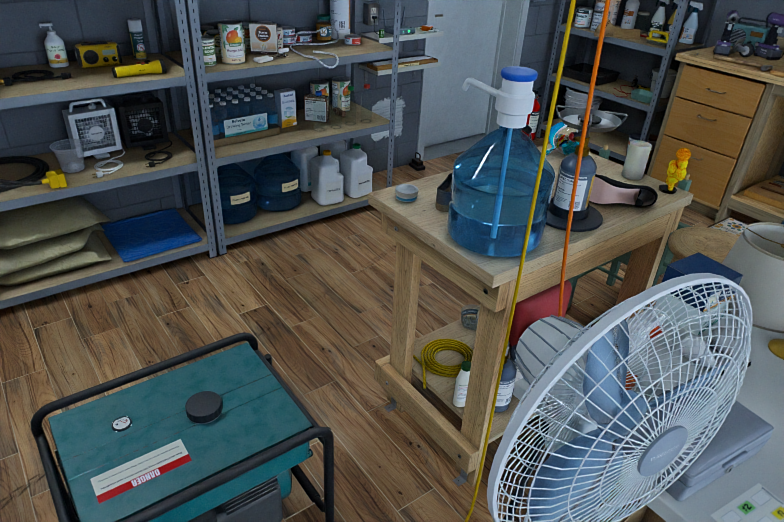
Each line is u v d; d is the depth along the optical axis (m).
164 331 2.564
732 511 1.066
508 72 1.383
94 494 1.280
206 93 2.662
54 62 2.582
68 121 2.660
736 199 3.504
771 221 3.384
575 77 4.431
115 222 3.121
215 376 1.596
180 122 3.120
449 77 4.315
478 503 1.909
